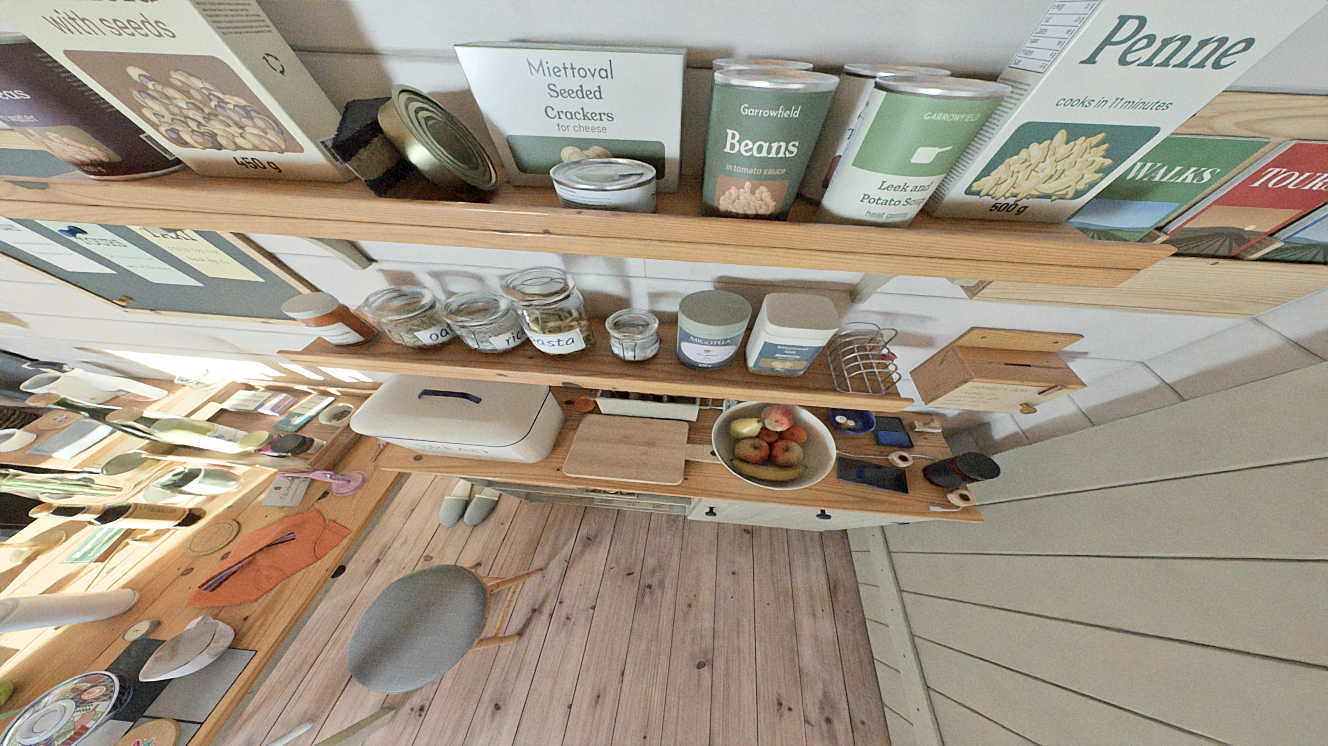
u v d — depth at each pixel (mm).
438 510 1477
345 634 1181
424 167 272
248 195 261
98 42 244
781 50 280
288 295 645
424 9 276
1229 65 208
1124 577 563
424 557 1351
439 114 283
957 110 190
